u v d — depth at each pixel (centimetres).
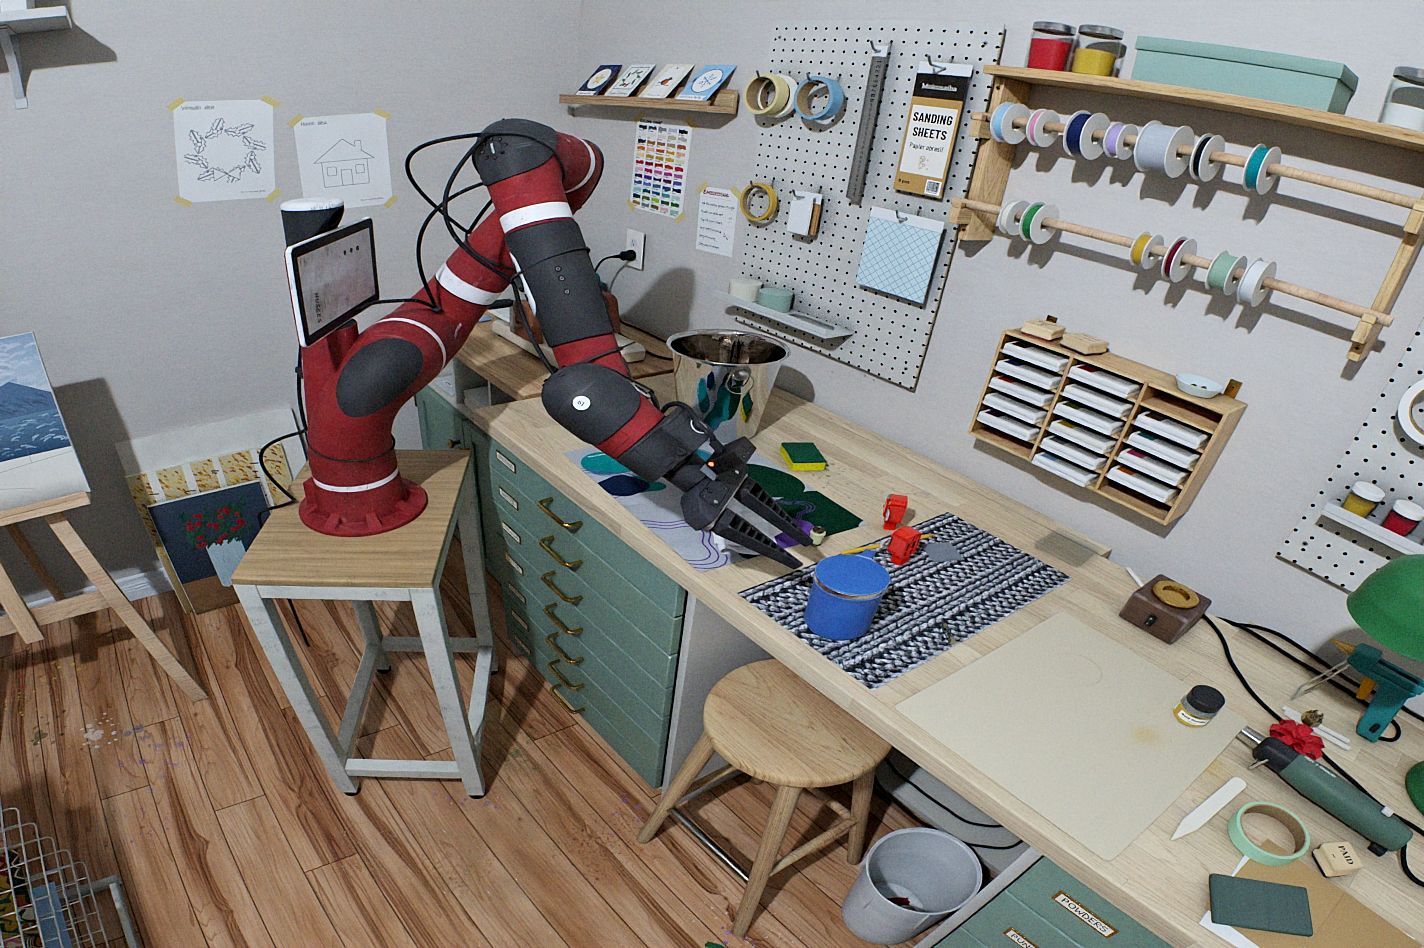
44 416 125.1
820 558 109.1
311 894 126.1
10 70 105.7
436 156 176.9
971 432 123.3
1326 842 65.0
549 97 182.8
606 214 195.5
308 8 136.0
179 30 123.9
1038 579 107.7
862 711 84.1
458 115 172.9
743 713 112.1
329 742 134.7
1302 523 90.5
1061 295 110.1
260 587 106.7
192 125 138.8
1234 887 59.5
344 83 152.2
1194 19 76.6
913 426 143.4
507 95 176.3
